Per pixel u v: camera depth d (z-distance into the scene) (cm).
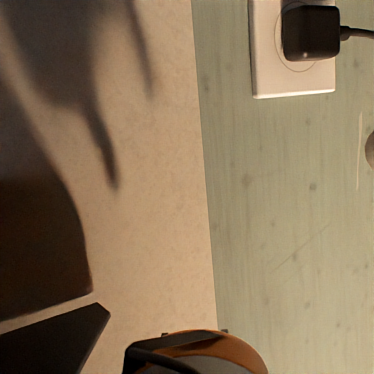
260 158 34.5
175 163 30.5
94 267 28.0
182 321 32.0
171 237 30.9
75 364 21.2
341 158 39.6
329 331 40.9
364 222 42.2
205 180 31.9
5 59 24.2
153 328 30.8
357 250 42.0
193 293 32.3
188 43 30.1
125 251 29.0
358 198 41.4
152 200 29.8
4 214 24.9
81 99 26.5
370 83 40.7
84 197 27.2
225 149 32.6
